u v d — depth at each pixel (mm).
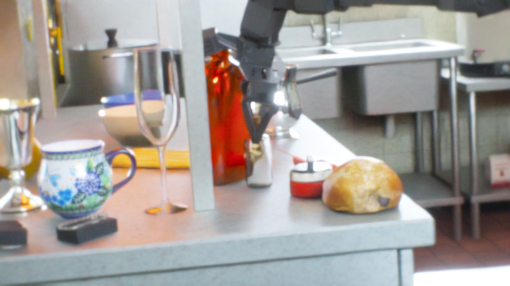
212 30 1416
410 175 5192
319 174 1385
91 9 3434
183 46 1321
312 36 5056
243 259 1223
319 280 1249
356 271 1253
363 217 1268
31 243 1249
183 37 1319
